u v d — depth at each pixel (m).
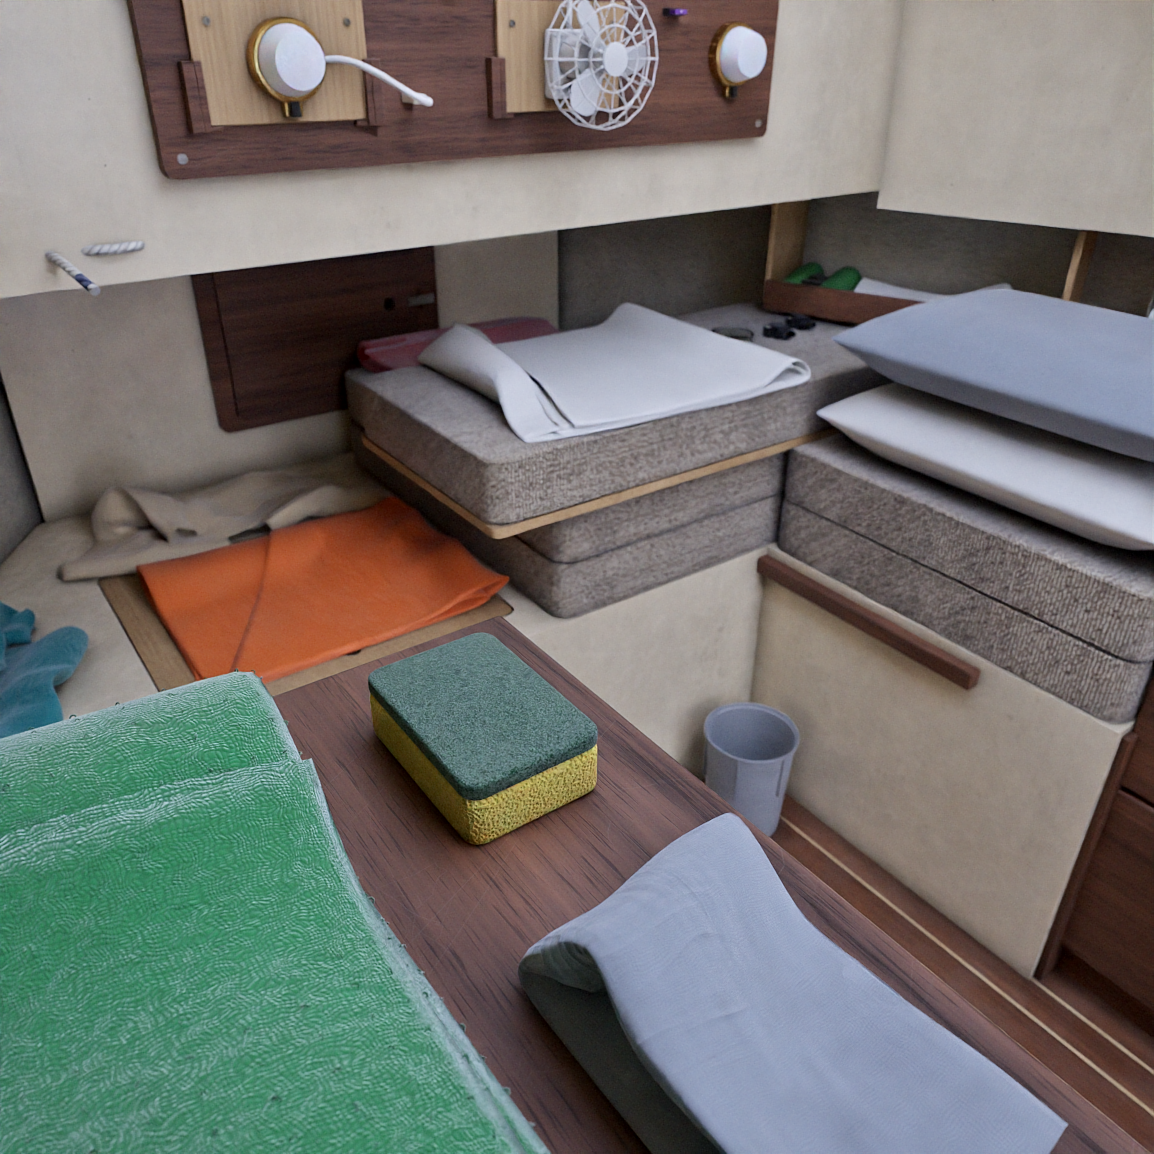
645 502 1.506
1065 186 1.503
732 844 0.347
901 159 1.626
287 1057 0.268
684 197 1.427
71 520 1.806
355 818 0.394
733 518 1.649
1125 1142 0.281
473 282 2.121
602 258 2.201
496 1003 0.320
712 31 1.316
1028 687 1.374
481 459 1.283
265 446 1.995
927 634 1.496
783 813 1.850
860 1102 0.279
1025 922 1.502
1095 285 1.758
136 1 0.923
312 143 1.071
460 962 0.334
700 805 0.402
